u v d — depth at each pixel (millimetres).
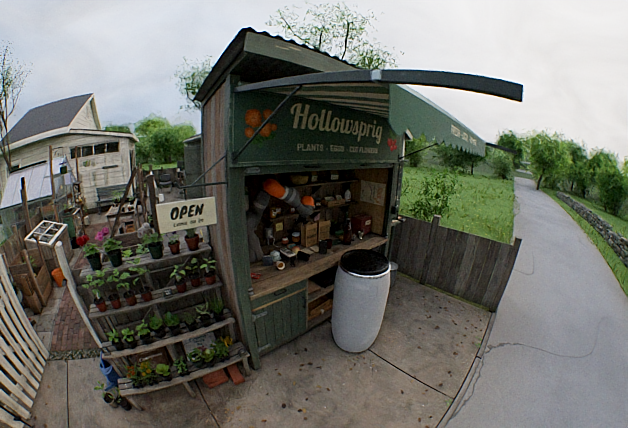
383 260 1853
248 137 1217
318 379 1590
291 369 1685
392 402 1318
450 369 1543
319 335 2125
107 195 5680
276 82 767
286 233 2458
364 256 1927
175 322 1316
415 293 2819
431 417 1096
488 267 2266
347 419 1200
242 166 1233
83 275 1008
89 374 894
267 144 1309
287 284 1660
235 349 1546
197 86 14301
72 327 1293
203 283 1632
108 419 580
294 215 2235
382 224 2625
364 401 1357
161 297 1375
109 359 883
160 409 988
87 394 662
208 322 1460
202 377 1450
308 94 1163
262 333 1685
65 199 3104
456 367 1548
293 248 2105
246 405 1270
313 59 1020
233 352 1511
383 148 2131
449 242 2664
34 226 1931
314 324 2139
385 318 2369
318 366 1732
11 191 1511
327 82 586
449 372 1509
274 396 1392
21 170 1900
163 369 1102
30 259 1241
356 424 1150
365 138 1912
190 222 1132
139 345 1109
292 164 1500
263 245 2286
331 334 2141
